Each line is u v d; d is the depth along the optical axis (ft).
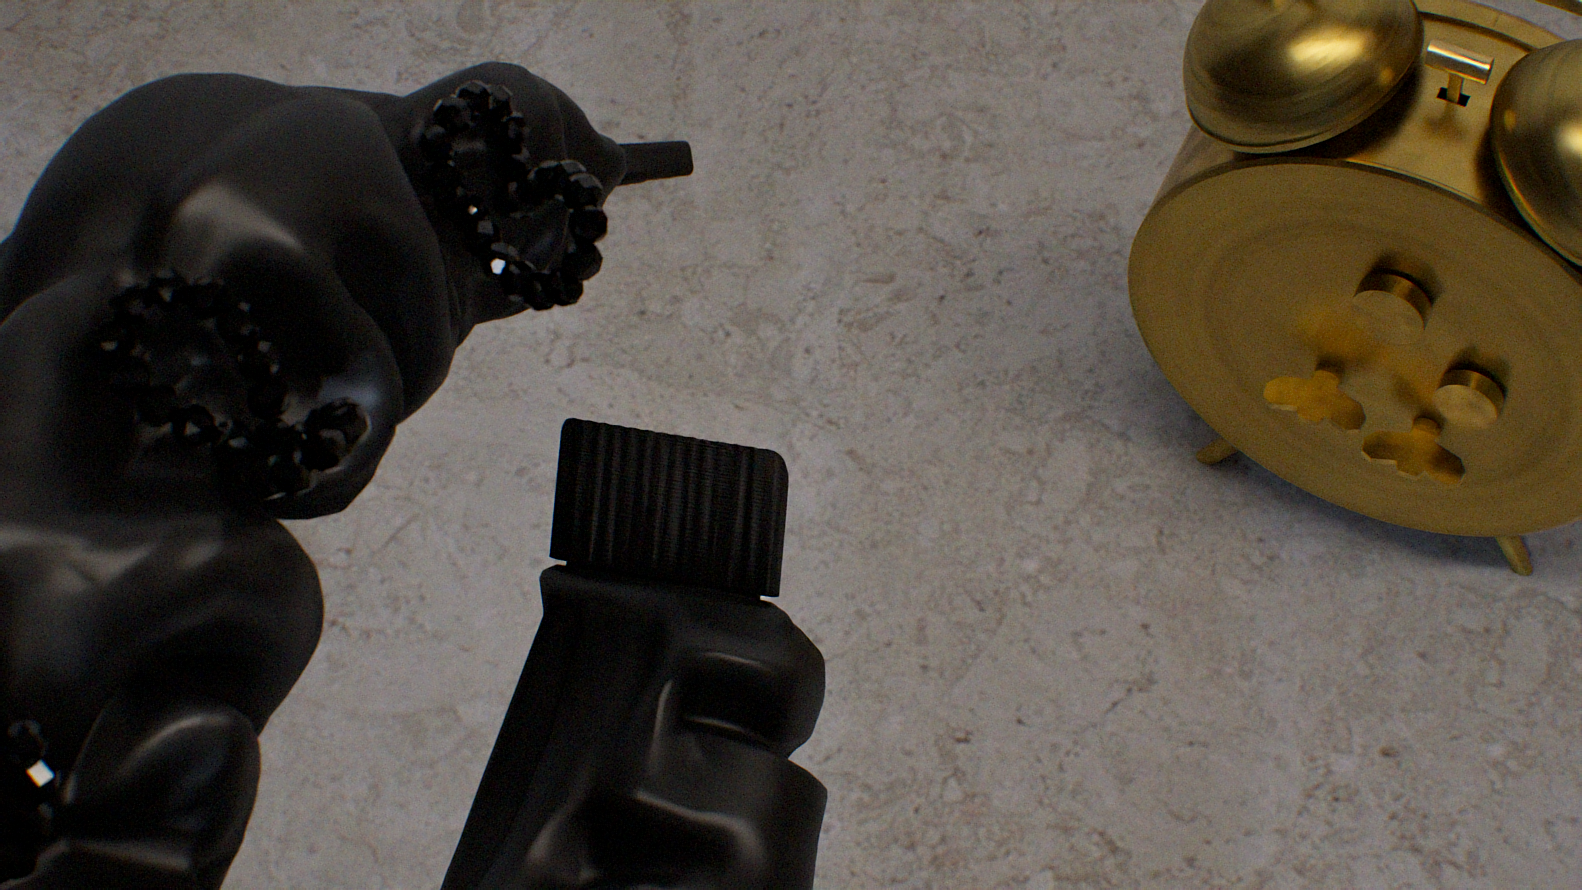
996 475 2.576
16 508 1.097
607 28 2.827
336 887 2.400
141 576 1.102
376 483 2.586
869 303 2.667
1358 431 2.382
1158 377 2.622
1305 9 2.236
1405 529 2.541
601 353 2.646
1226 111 2.260
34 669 1.092
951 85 2.785
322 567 2.546
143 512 1.122
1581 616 2.496
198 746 1.127
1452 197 2.223
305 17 2.843
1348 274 2.323
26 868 1.065
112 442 1.163
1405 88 2.272
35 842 1.063
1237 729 2.452
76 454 1.127
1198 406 2.501
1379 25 2.237
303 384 1.212
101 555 1.100
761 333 2.653
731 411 2.614
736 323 2.659
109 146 1.210
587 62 2.807
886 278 2.679
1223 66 2.255
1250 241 2.340
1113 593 2.517
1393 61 2.239
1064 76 2.788
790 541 2.549
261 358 1.161
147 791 1.128
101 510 1.116
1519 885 2.377
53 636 1.093
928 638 2.500
